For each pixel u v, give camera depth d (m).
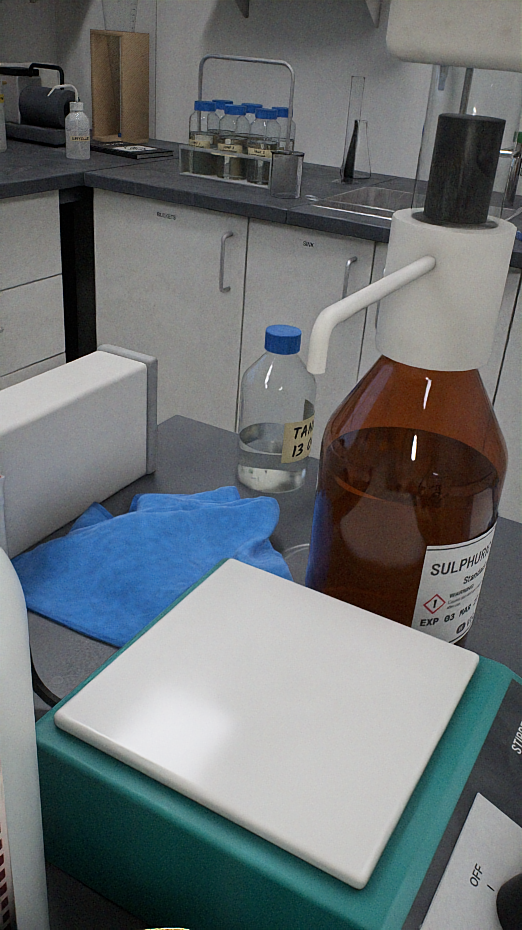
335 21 2.233
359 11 2.192
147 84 2.477
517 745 0.359
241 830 0.303
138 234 2.025
